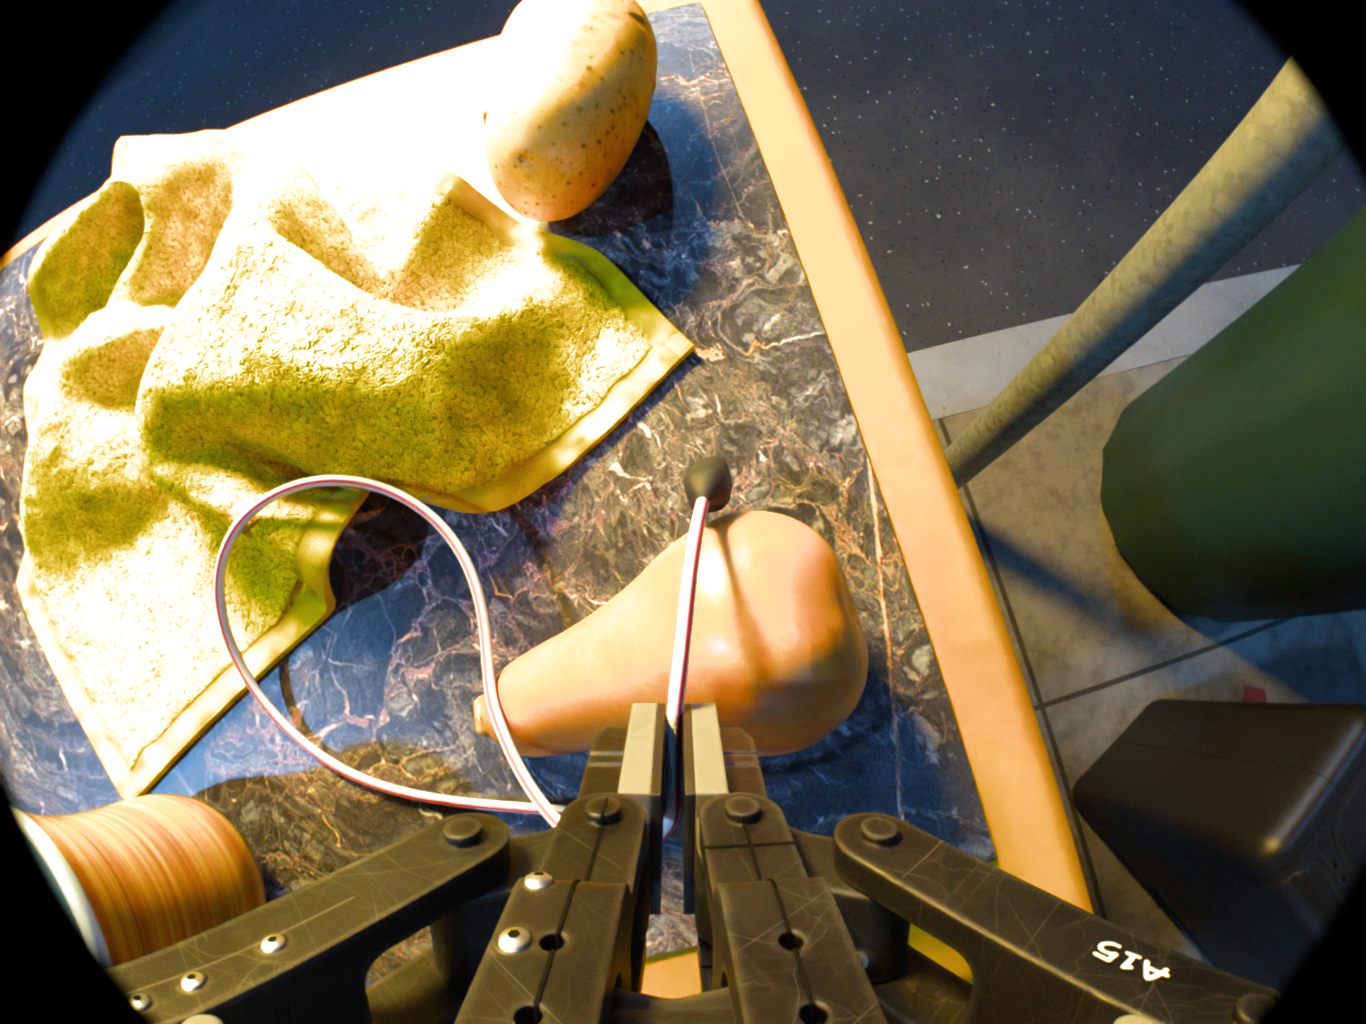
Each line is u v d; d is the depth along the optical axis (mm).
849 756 206
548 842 91
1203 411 878
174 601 224
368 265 239
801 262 249
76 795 213
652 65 234
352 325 192
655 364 236
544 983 54
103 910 129
